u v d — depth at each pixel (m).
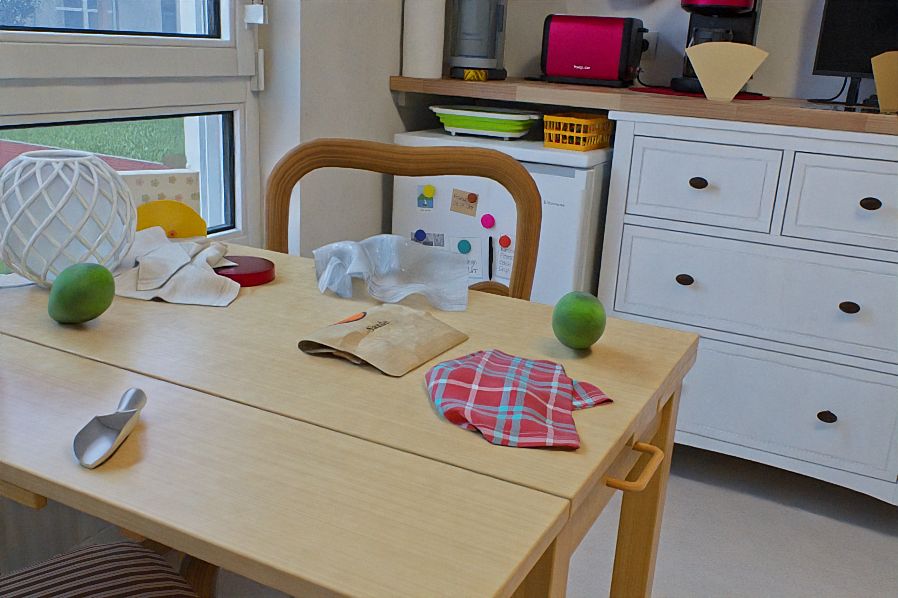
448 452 0.765
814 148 1.892
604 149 2.190
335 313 1.126
